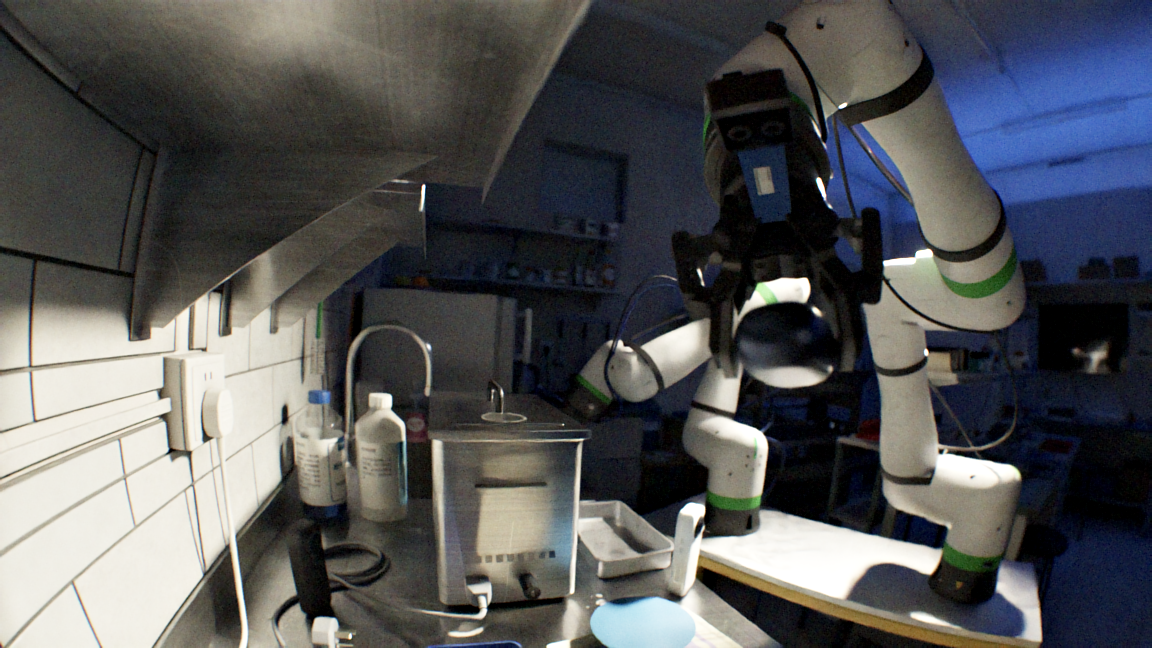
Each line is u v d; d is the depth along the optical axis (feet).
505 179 8.320
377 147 0.929
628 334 9.331
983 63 5.035
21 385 0.256
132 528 0.584
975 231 1.134
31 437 0.279
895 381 2.023
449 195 7.926
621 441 7.319
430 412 1.650
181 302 0.757
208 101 0.561
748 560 2.555
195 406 0.918
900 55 0.830
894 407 2.083
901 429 2.071
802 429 7.402
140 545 0.591
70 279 0.412
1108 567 2.869
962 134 7.869
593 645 1.268
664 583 1.725
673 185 9.720
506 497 1.474
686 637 1.216
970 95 6.216
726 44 7.064
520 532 1.492
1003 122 6.558
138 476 0.653
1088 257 6.168
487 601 1.332
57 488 0.325
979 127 7.238
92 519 0.422
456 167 1.091
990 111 6.412
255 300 1.302
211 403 0.974
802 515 6.181
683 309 9.163
